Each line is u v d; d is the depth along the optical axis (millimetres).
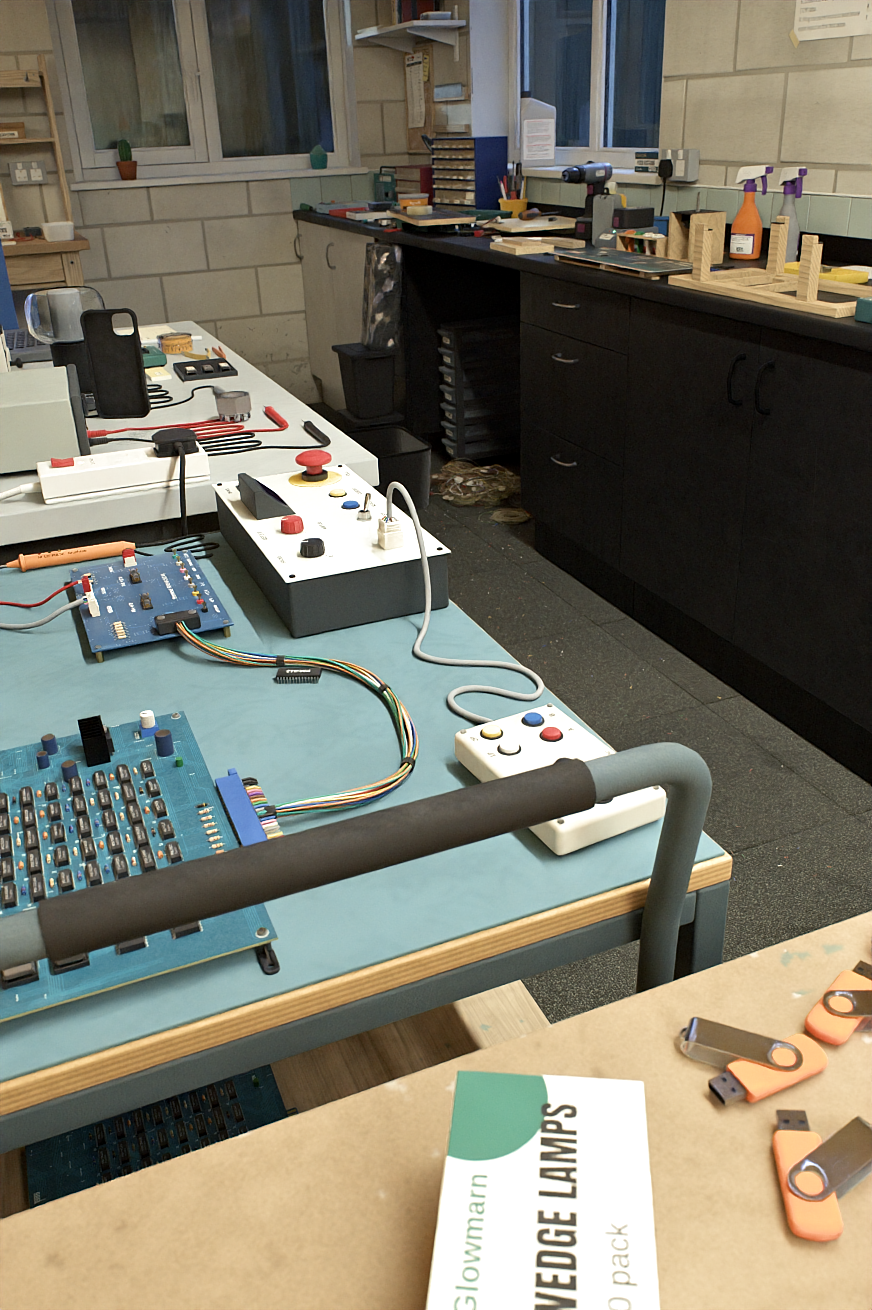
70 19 4554
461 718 823
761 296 2182
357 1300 379
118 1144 895
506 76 4438
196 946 585
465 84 4447
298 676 882
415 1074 468
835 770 2279
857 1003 482
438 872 656
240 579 1092
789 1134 424
